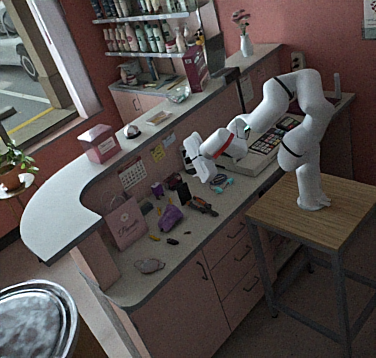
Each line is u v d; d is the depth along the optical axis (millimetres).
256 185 1936
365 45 2195
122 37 3337
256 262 2106
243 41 2483
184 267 1716
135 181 2040
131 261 1751
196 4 2745
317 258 2282
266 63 2549
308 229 1632
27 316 1453
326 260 2424
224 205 1882
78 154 3810
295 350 2027
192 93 2294
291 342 2067
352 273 2136
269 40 2609
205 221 1827
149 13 2961
